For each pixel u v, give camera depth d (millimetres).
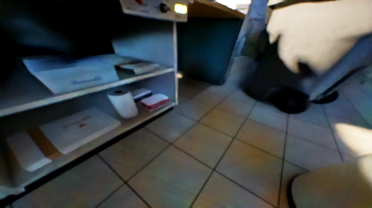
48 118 705
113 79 479
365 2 567
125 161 627
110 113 779
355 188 333
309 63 821
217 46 1290
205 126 896
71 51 773
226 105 1175
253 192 539
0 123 649
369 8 564
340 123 1030
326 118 1084
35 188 498
